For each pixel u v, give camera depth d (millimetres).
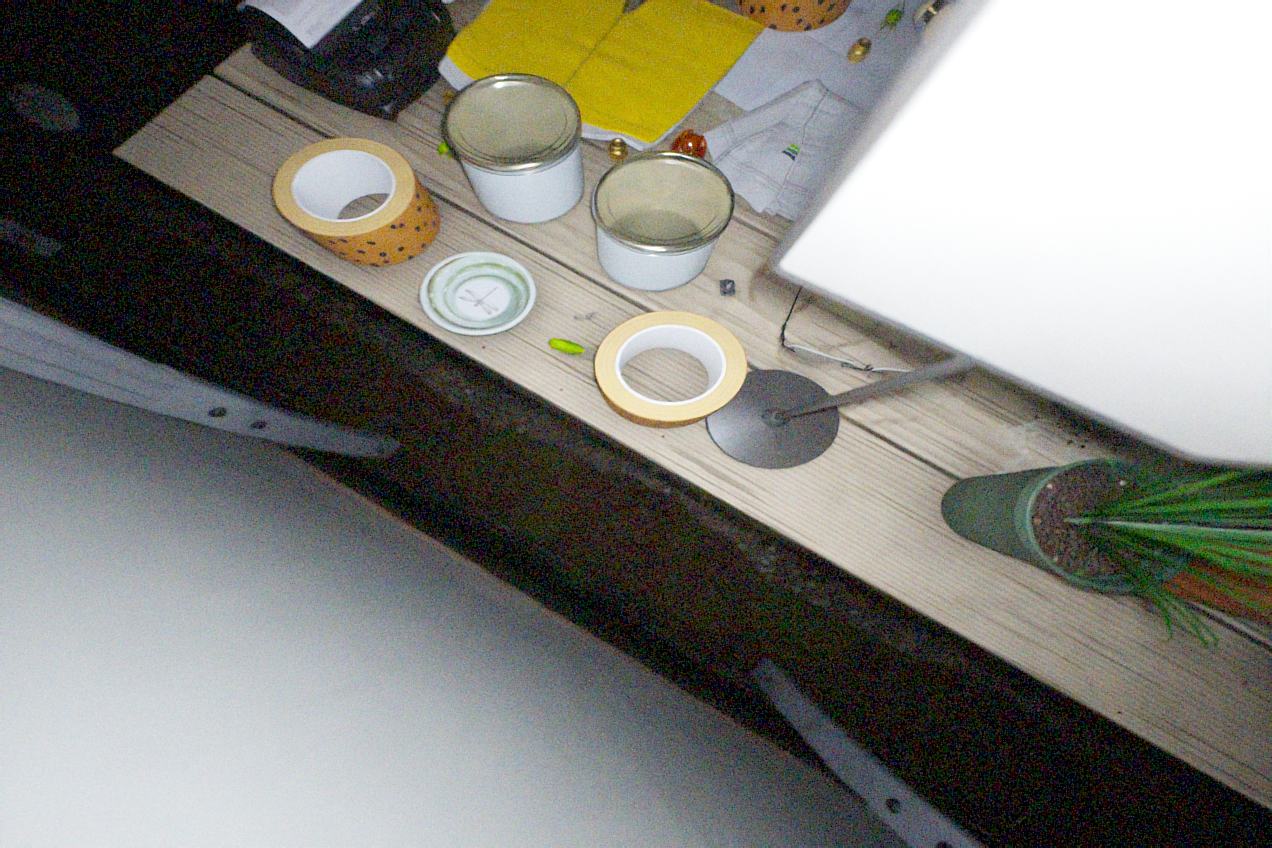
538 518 1067
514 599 631
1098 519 268
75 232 1164
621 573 1051
